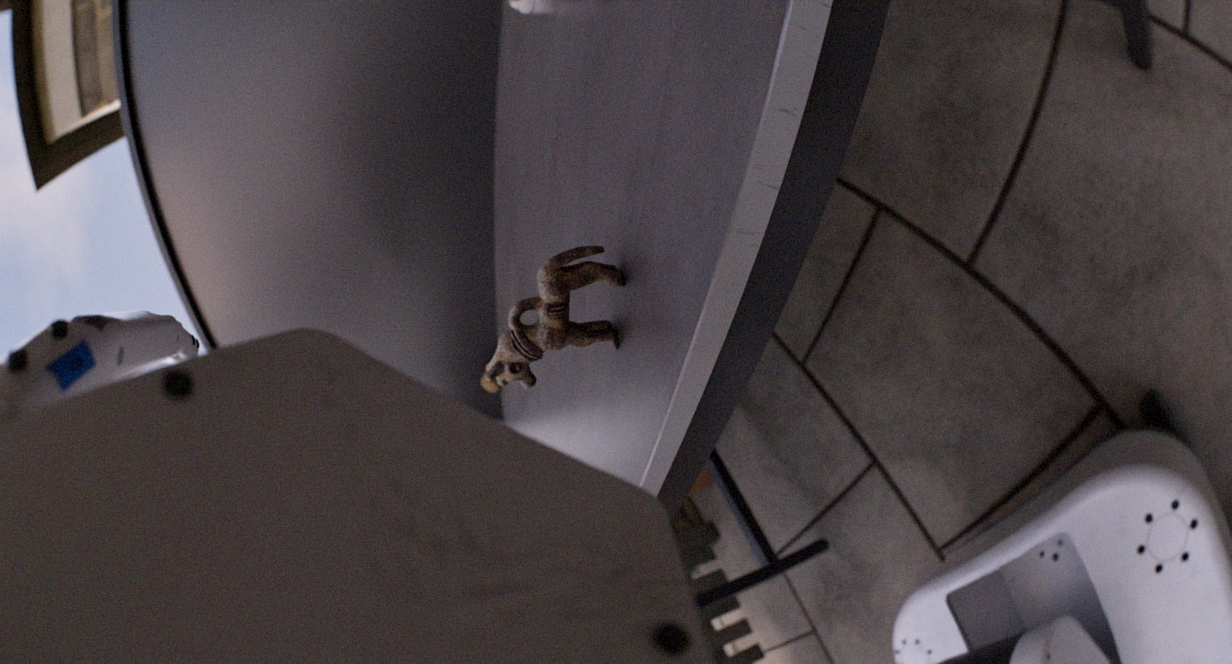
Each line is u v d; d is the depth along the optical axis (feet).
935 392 2.297
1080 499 0.705
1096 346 1.148
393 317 2.898
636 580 0.165
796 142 0.400
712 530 5.356
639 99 0.546
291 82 1.519
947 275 2.080
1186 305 0.552
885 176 2.358
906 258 2.369
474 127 2.167
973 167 1.687
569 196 0.953
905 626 1.401
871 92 2.212
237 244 2.000
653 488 0.817
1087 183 0.997
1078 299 1.225
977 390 1.972
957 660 0.819
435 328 3.107
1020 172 1.392
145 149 1.237
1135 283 0.853
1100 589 0.552
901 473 2.618
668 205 0.532
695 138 0.441
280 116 1.624
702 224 0.466
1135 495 0.494
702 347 0.552
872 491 2.903
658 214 0.562
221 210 1.799
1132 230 0.803
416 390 0.228
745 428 4.567
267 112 1.566
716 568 5.487
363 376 0.207
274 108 1.573
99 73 1.162
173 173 1.457
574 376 1.135
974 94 1.480
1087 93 0.773
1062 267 1.290
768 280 0.549
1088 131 0.872
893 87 2.023
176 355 0.268
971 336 1.978
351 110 1.802
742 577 3.135
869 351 2.837
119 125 2.332
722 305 0.506
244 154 1.658
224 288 2.140
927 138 1.933
